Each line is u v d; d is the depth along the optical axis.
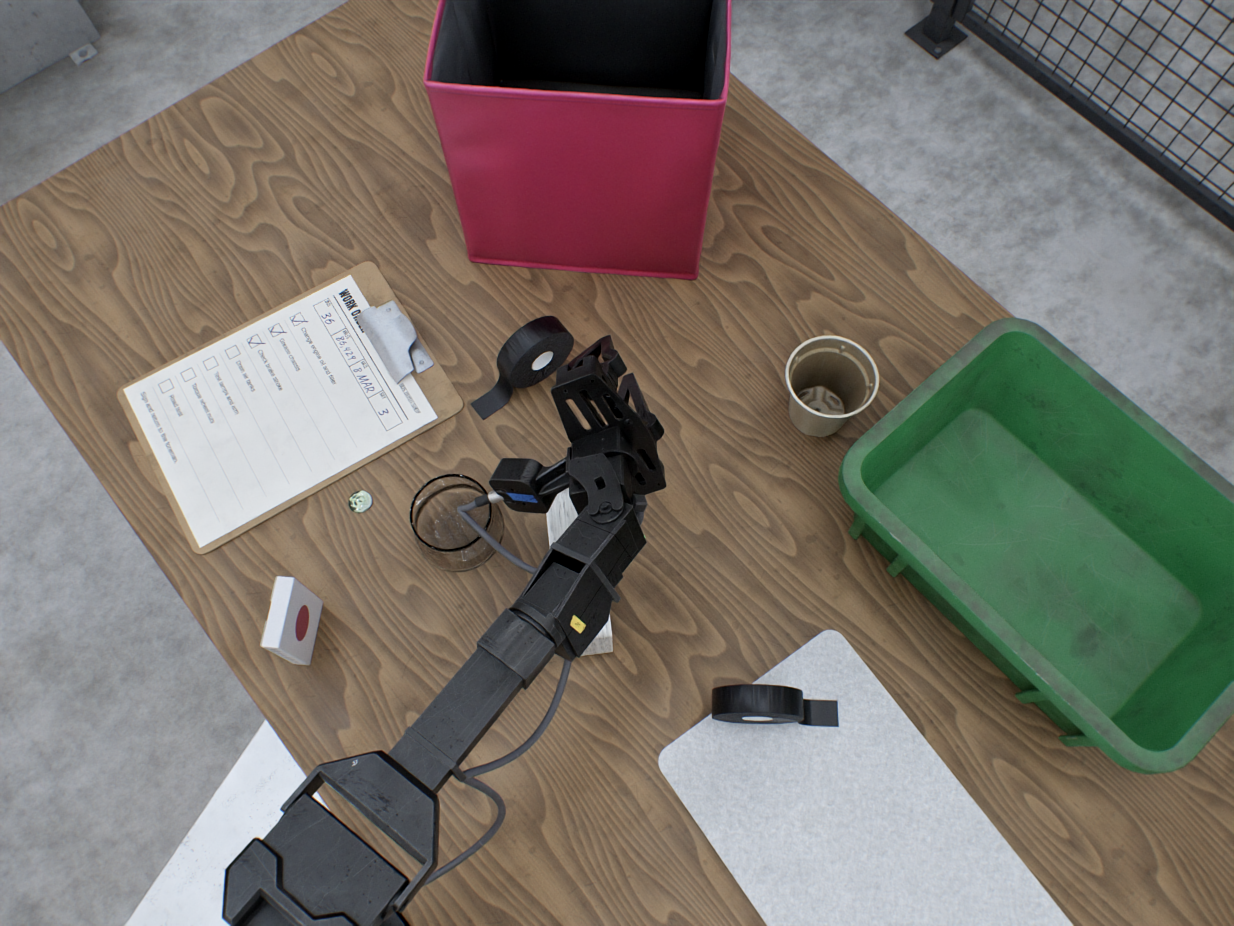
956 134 2.193
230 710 1.721
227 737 1.704
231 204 1.135
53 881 1.618
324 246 1.113
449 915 0.851
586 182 0.950
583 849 0.871
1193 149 2.175
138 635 1.772
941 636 0.942
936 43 2.284
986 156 2.170
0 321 1.078
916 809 0.880
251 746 1.029
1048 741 0.904
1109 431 0.913
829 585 0.961
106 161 1.160
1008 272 2.056
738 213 1.128
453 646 0.940
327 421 1.026
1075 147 2.178
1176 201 2.122
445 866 0.818
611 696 0.921
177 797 1.667
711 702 0.919
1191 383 1.956
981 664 0.931
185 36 2.311
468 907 0.854
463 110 0.868
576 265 1.091
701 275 1.097
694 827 0.878
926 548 0.840
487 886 0.860
